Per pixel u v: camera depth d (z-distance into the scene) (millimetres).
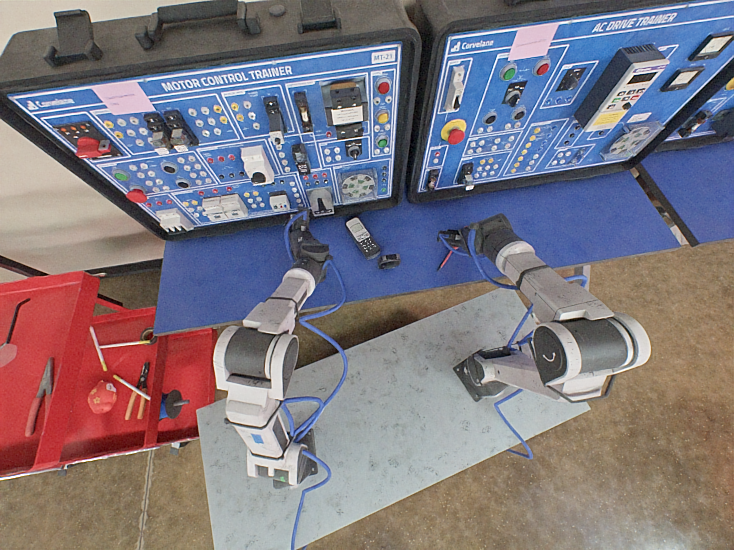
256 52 479
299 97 560
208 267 877
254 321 399
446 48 538
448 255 858
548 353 338
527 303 1565
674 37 589
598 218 899
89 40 473
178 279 865
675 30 577
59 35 480
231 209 789
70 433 944
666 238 864
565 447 1295
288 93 567
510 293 793
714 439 1288
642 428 1314
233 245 906
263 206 845
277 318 408
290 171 748
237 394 381
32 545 1220
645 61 574
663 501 1207
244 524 610
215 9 503
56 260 1505
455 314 774
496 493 1237
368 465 644
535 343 363
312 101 589
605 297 1564
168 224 808
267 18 517
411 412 684
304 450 536
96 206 1217
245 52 477
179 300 838
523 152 816
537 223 900
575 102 695
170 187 732
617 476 1246
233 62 506
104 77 471
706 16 562
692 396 1359
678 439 1292
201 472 1304
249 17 482
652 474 1245
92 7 670
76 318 731
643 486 1229
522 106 681
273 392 379
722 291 1555
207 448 668
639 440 1296
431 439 660
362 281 842
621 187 943
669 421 1321
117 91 515
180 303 834
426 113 633
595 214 906
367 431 671
